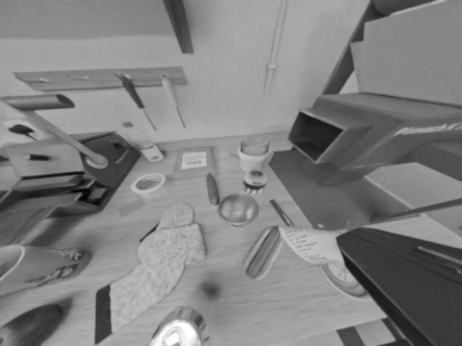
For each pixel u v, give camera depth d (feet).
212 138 1.964
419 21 0.611
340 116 0.729
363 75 0.864
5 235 0.806
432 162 0.660
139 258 0.881
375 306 0.674
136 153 1.855
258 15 1.028
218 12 0.987
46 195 1.058
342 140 0.678
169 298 0.722
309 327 0.627
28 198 1.085
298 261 0.839
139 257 0.856
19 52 1.013
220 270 0.815
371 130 0.637
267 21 1.063
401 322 0.164
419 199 2.336
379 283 0.168
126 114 1.537
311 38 1.193
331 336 1.576
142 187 1.351
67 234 1.029
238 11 0.997
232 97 1.546
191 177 1.524
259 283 0.760
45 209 0.952
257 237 0.965
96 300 0.710
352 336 1.739
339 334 1.756
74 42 1.010
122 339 0.617
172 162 1.784
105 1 0.877
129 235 1.007
